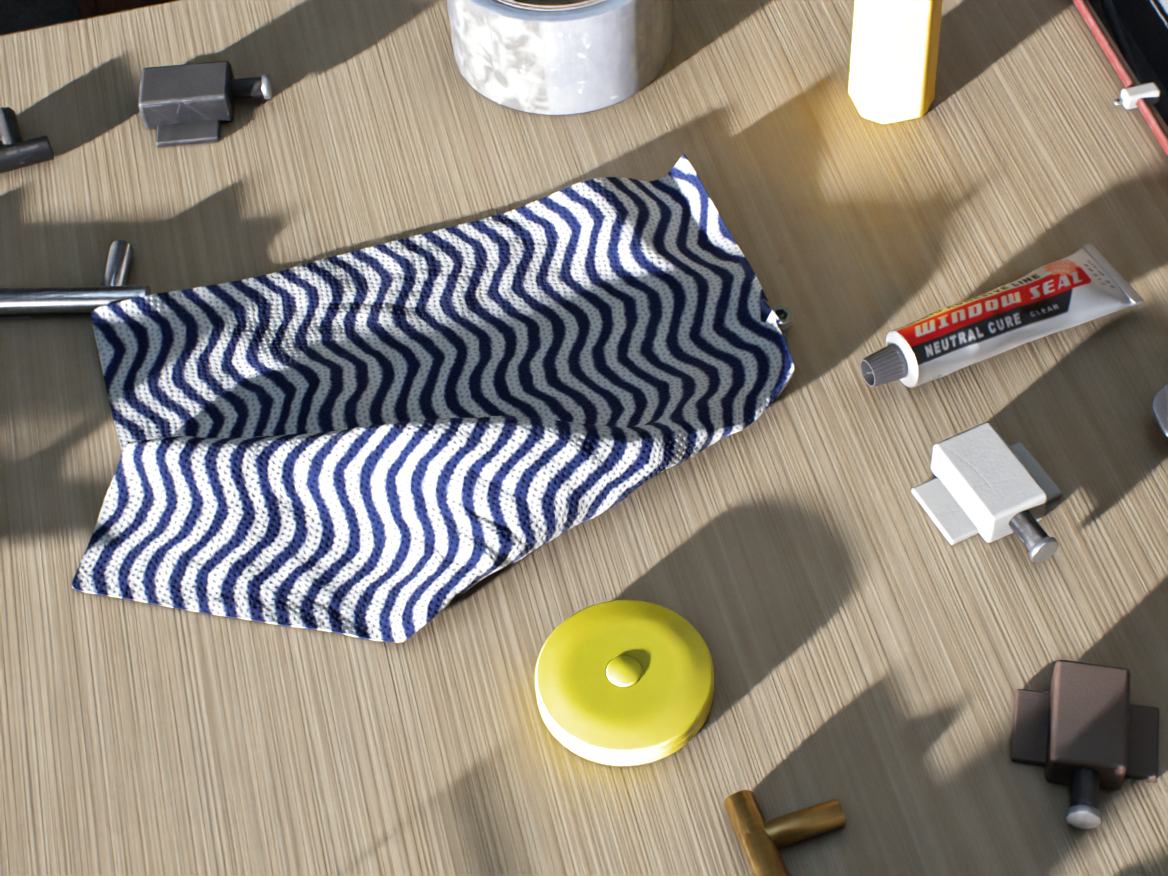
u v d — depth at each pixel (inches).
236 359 32.66
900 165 34.60
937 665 28.46
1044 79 35.72
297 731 28.38
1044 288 31.78
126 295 33.18
